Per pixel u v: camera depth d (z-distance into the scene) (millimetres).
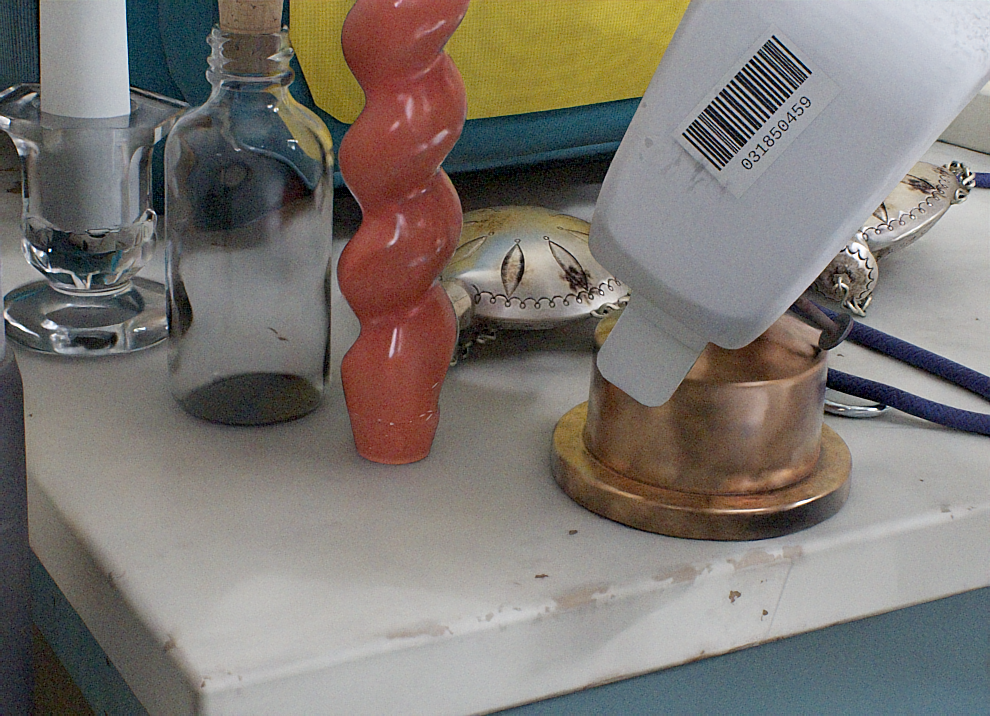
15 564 400
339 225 641
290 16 570
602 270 548
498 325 537
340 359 541
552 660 431
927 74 341
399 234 458
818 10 343
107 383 519
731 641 455
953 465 499
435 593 427
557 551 447
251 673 396
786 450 461
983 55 342
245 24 471
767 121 347
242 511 457
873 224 596
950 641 545
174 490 465
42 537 472
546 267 541
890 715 543
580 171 707
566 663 433
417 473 480
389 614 418
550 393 527
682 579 442
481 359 546
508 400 522
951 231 666
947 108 341
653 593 438
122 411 504
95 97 519
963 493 484
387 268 459
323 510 460
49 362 529
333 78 582
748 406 452
